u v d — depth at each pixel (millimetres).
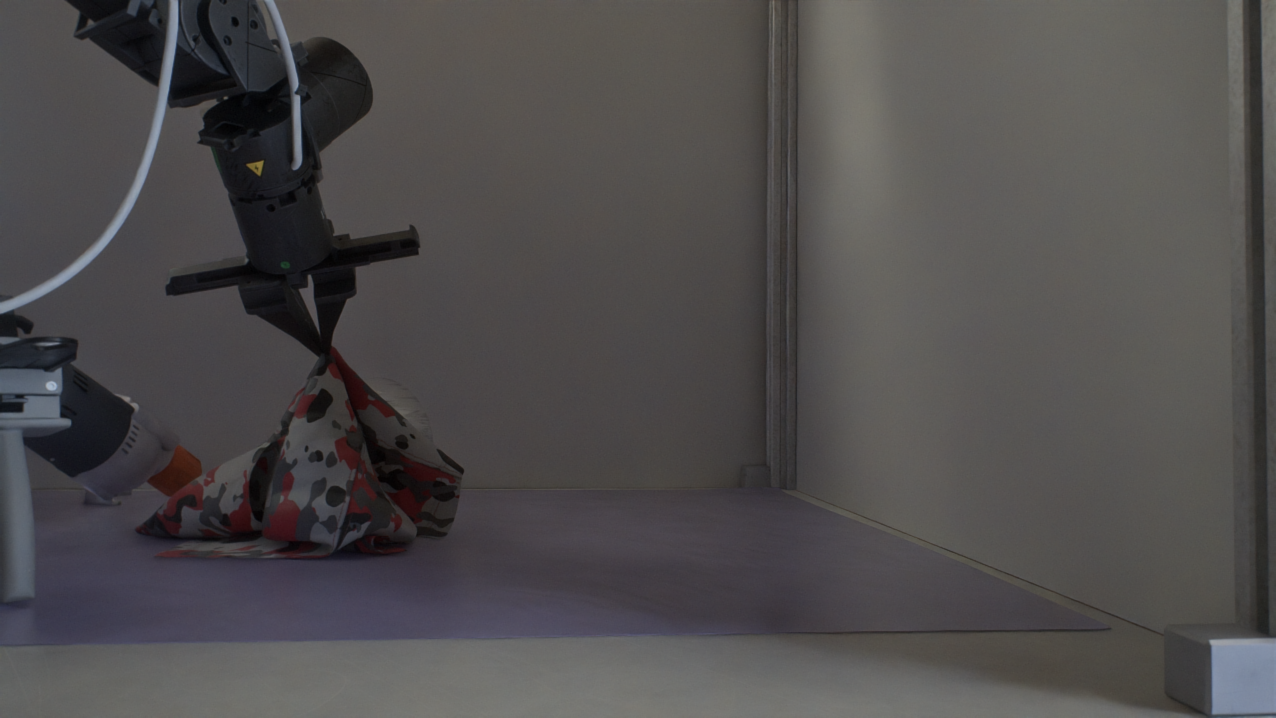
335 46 687
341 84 678
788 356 1181
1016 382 636
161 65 605
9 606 521
